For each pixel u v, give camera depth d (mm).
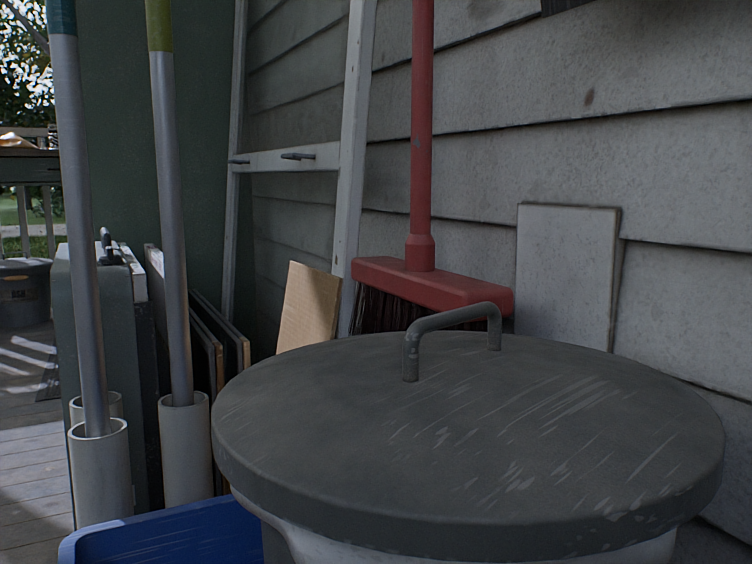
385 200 906
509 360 411
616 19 506
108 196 1388
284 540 341
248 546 754
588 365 409
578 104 543
